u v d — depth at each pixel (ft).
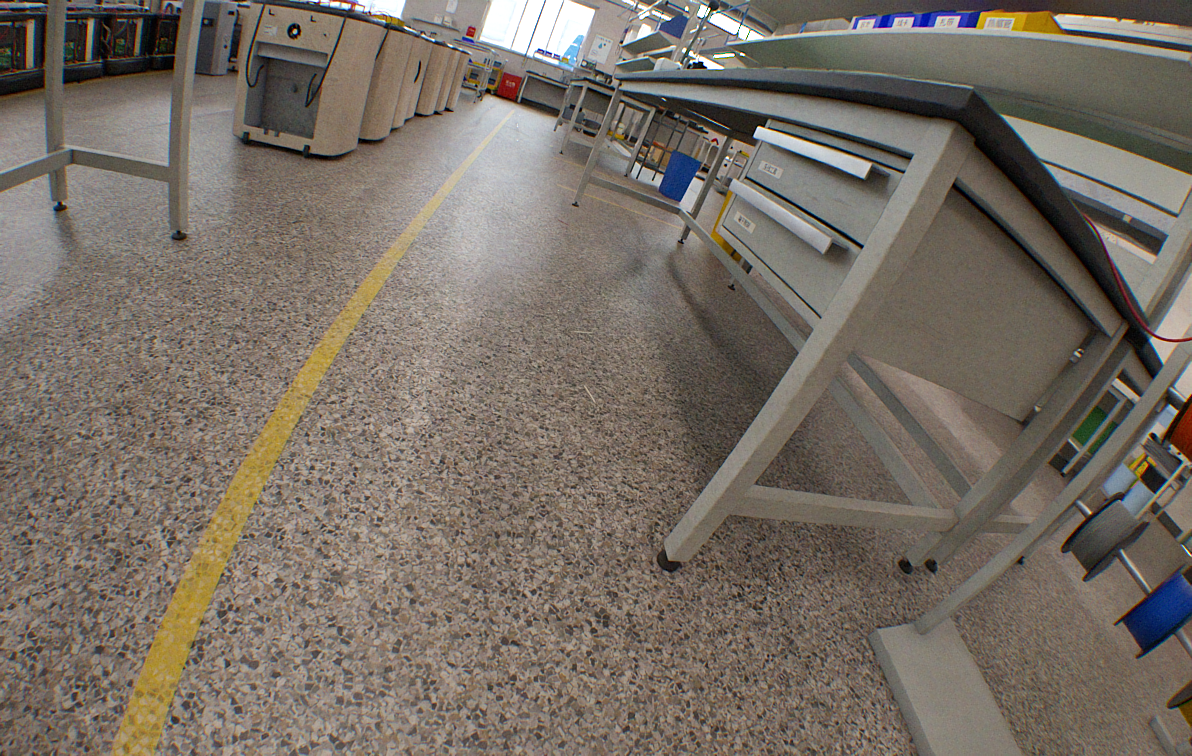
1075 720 2.062
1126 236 2.097
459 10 27.526
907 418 4.196
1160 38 1.557
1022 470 2.686
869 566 3.048
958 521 2.785
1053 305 1.914
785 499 2.269
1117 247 1.967
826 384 1.795
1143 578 1.268
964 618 2.838
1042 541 3.630
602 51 30.356
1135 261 1.836
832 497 2.436
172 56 9.213
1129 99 1.664
